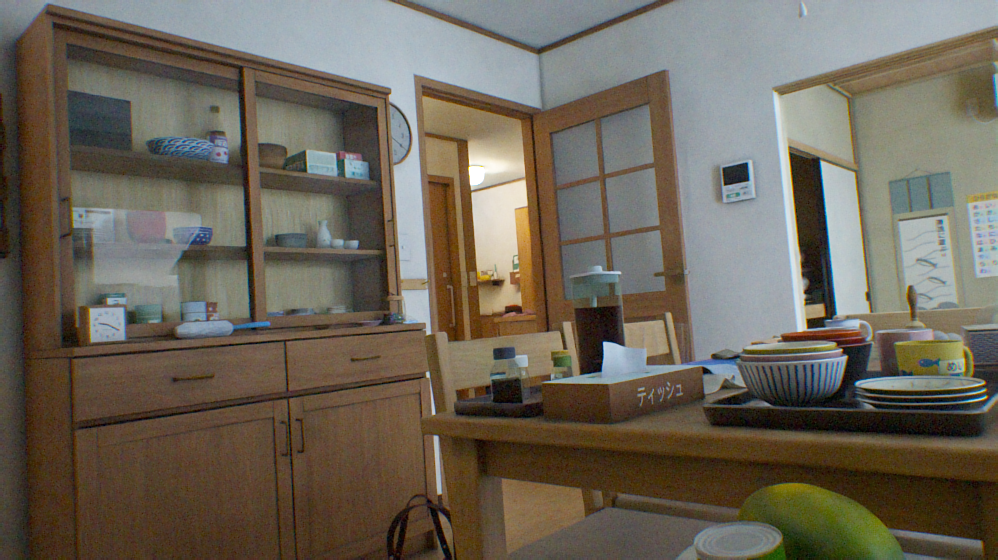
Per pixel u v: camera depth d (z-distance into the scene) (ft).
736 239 11.606
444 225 20.453
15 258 7.331
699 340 12.048
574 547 4.328
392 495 8.717
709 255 11.925
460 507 3.720
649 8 12.657
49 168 6.695
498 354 3.660
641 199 12.372
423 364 9.277
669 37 12.434
